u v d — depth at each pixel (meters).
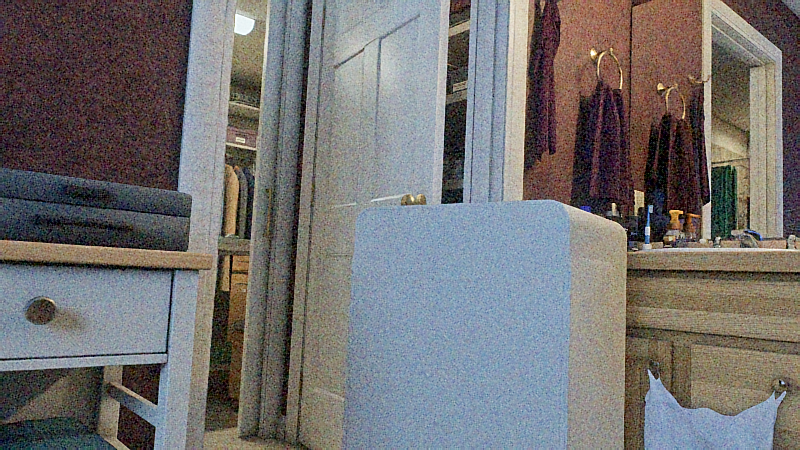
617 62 2.097
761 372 1.334
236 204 4.879
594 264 1.185
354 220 2.219
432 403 1.223
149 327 0.756
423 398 1.238
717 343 1.428
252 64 4.969
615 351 1.303
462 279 1.210
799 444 1.266
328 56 2.556
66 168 1.013
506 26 1.802
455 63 2.847
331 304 2.323
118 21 1.076
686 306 1.473
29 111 0.980
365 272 1.364
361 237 1.381
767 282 1.344
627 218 2.156
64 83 1.015
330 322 2.317
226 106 1.196
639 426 1.537
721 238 1.868
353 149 2.280
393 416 1.278
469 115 1.878
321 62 2.613
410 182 1.924
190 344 0.783
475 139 1.856
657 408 1.475
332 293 2.324
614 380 1.295
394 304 1.306
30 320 0.647
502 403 1.132
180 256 0.767
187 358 0.780
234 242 3.201
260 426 2.563
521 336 1.122
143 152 1.096
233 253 4.100
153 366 1.095
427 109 1.866
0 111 0.954
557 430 1.064
